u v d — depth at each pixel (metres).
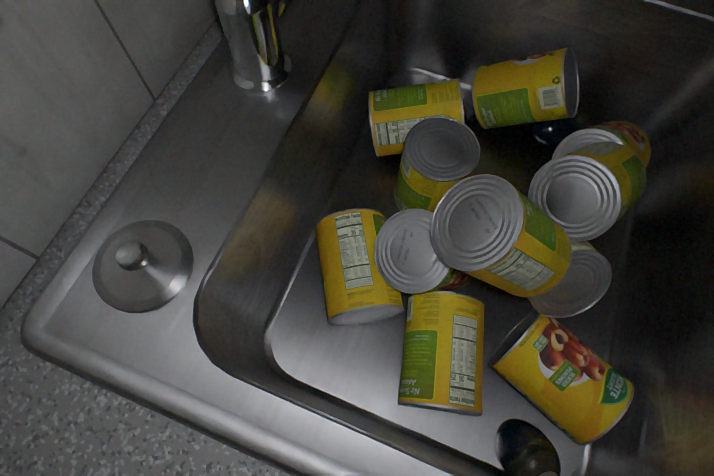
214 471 0.271
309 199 0.471
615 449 0.406
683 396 0.355
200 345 0.298
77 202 0.332
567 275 0.401
